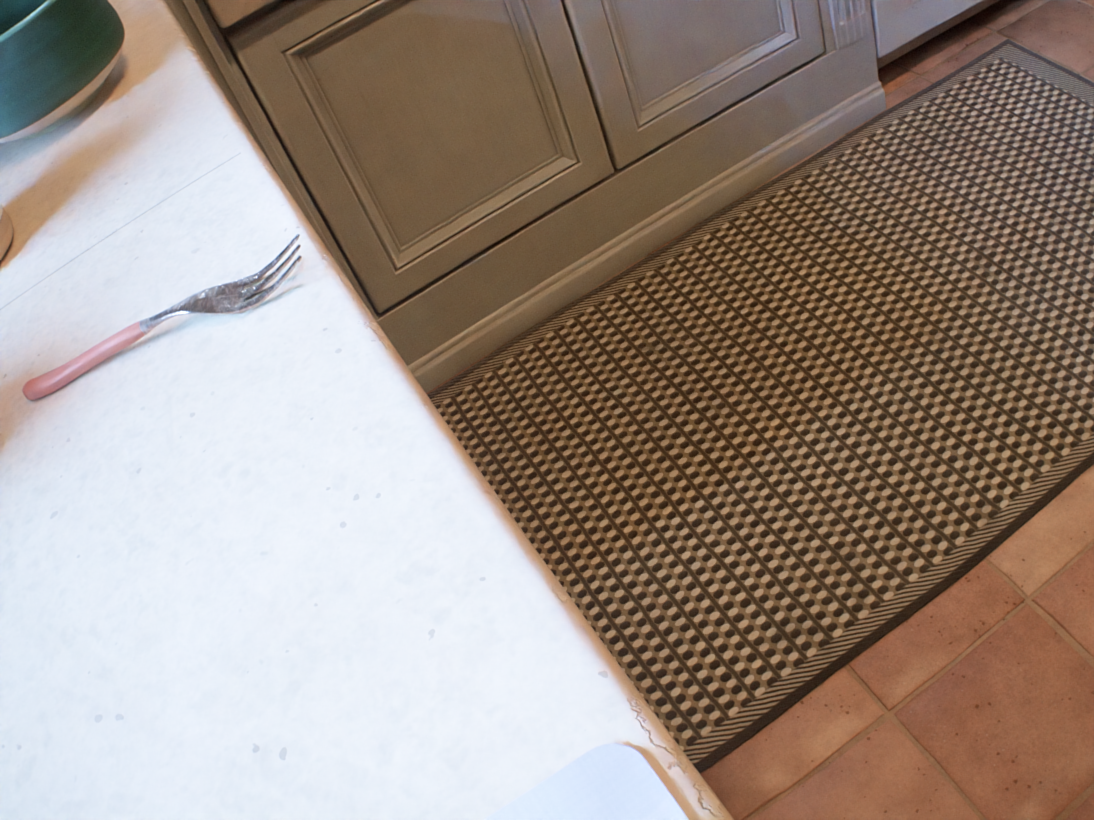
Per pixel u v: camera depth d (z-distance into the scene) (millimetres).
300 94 1260
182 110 545
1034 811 993
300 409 355
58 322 439
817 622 1212
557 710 256
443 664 273
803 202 1708
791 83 1689
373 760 259
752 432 1424
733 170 1730
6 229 498
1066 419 1296
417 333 1589
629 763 239
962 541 1227
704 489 1384
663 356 1561
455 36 1343
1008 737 1057
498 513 305
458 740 257
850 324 1505
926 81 1856
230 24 1134
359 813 249
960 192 1627
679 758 242
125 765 275
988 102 1761
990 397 1353
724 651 1220
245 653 292
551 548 1386
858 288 1548
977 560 1204
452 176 1471
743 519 1336
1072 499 1224
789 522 1314
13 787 278
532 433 1529
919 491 1291
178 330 406
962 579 1199
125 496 350
